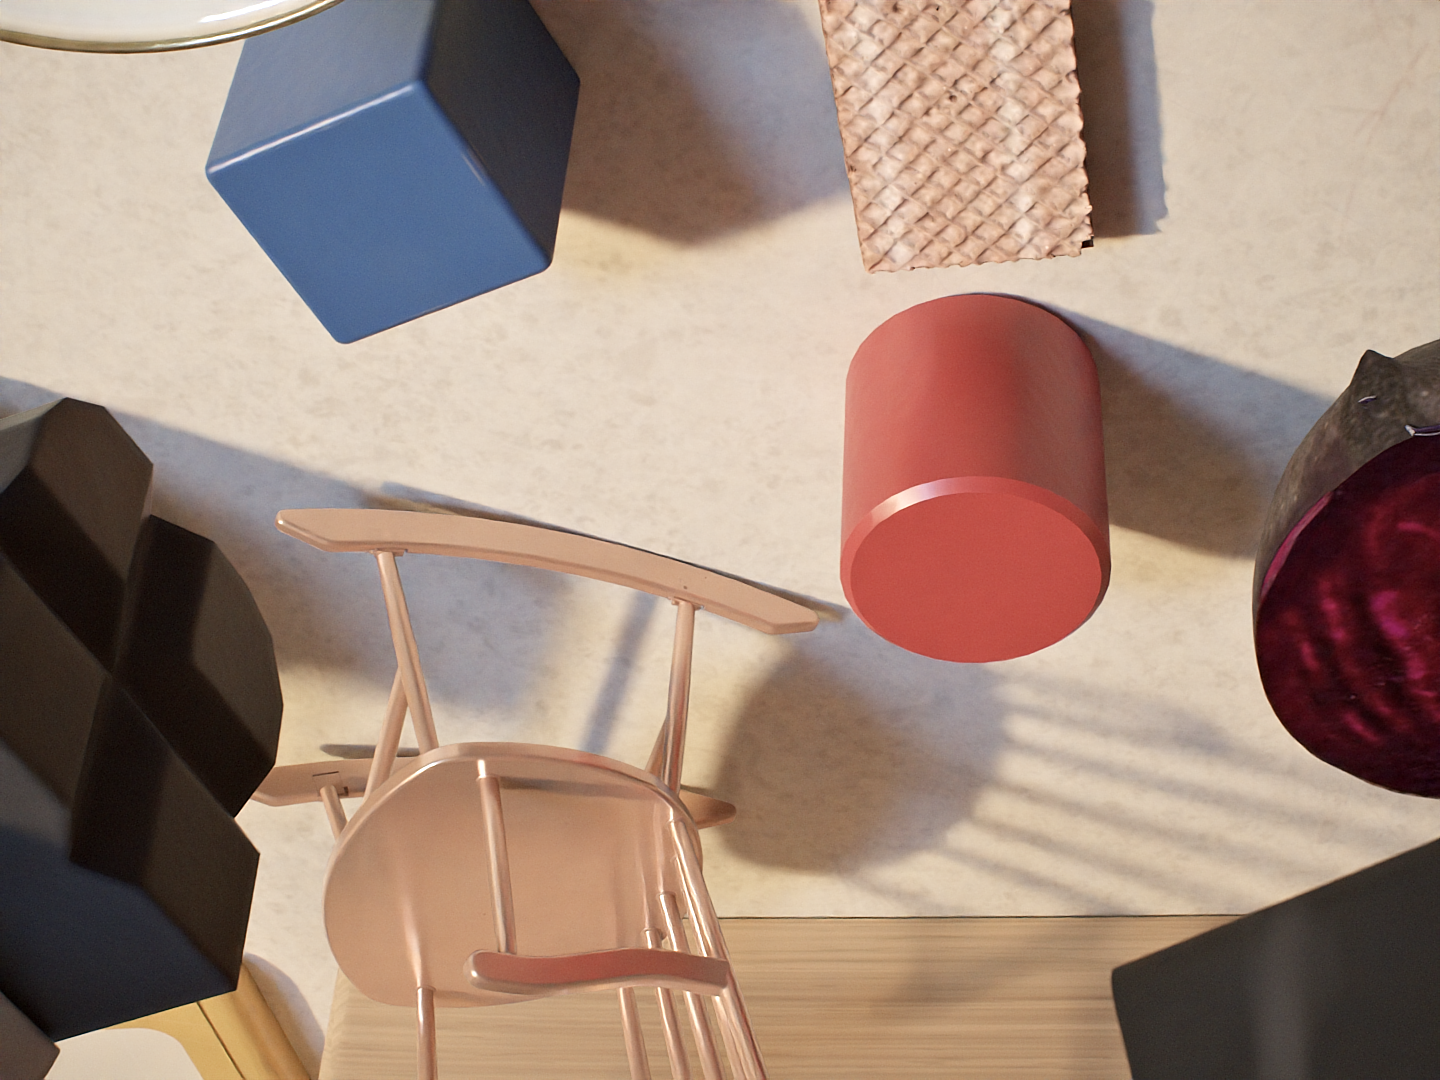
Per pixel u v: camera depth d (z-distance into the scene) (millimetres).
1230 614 432
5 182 379
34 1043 98
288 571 436
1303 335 388
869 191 361
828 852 483
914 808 473
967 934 491
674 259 384
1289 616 371
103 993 97
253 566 436
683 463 414
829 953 490
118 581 97
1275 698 384
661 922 426
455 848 402
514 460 415
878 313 389
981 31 341
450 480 419
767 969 488
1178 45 352
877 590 373
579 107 365
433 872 406
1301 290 382
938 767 464
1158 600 431
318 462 417
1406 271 378
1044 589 371
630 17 354
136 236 385
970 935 491
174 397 409
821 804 473
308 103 323
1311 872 481
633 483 417
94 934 94
